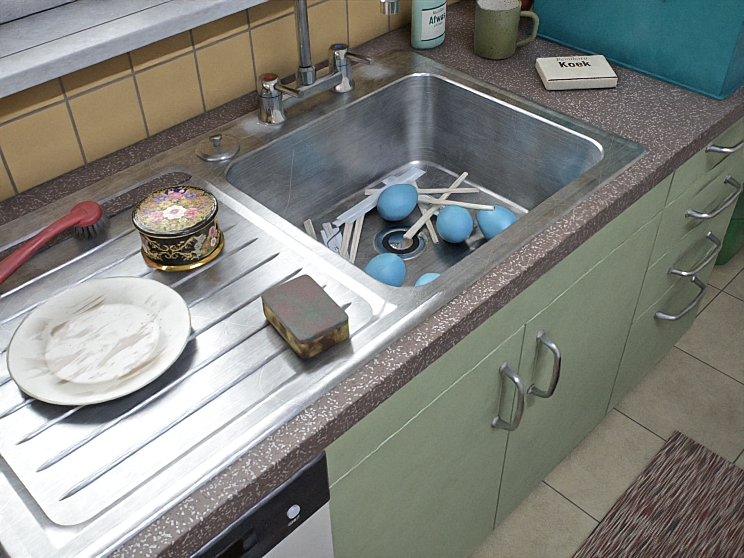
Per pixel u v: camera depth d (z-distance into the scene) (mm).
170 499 704
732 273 2300
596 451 1827
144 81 1149
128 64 1117
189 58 1187
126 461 746
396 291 915
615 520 1682
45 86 1044
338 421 786
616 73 1334
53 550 669
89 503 712
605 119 1215
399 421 980
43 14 1096
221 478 725
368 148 1343
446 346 885
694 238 1566
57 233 970
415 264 1218
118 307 903
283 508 837
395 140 1386
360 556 1092
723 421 1886
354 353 840
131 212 1058
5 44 1021
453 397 1067
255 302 915
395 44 1441
